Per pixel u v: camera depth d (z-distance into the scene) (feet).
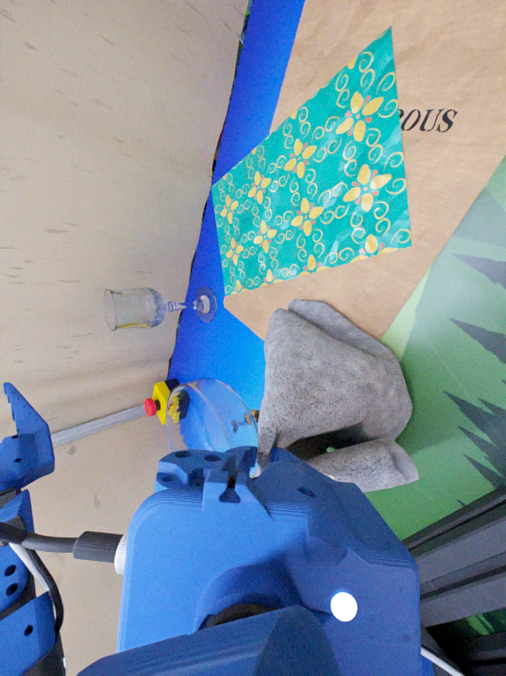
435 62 0.586
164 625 0.168
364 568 0.164
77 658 1.027
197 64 0.966
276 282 1.030
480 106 0.542
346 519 0.195
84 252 1.126
